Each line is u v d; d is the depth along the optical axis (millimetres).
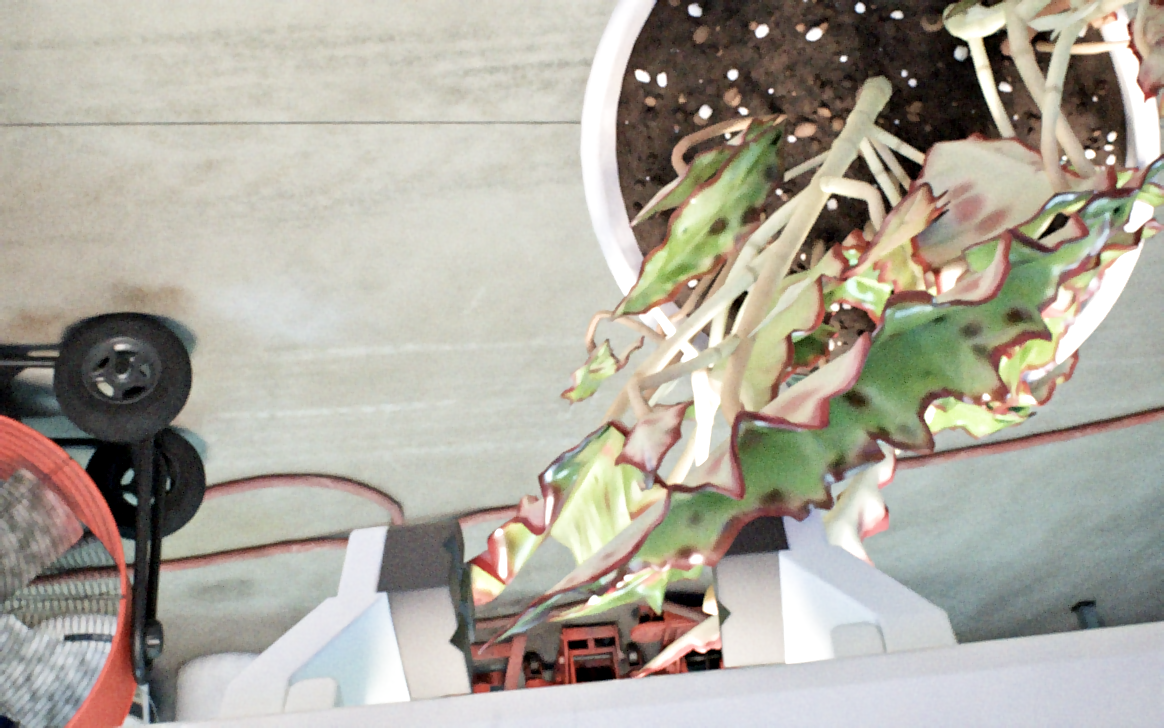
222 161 2072
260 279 2318
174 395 2278
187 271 2277
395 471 2905
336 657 183
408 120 2048
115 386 2284
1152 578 3946
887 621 171
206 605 3336
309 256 2284
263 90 1963
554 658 3883
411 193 2184
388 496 2991
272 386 2587
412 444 2822
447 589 190
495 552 205
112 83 1916
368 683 189
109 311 2340
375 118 2037
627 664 3803
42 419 2587
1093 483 3366
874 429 189
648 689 155
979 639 4180
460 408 2730
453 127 2072
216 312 2379
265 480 2842
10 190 2067
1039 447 3170
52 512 2367
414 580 192
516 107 2053
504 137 2104
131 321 2330
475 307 2457
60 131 1979
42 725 2211
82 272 2246
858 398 193
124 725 3209
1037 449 3177
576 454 186
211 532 3032
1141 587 3994
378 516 3061
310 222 2213
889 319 181
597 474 227
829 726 146
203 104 1971
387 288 2381
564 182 2206
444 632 194
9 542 2324
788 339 231
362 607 187
